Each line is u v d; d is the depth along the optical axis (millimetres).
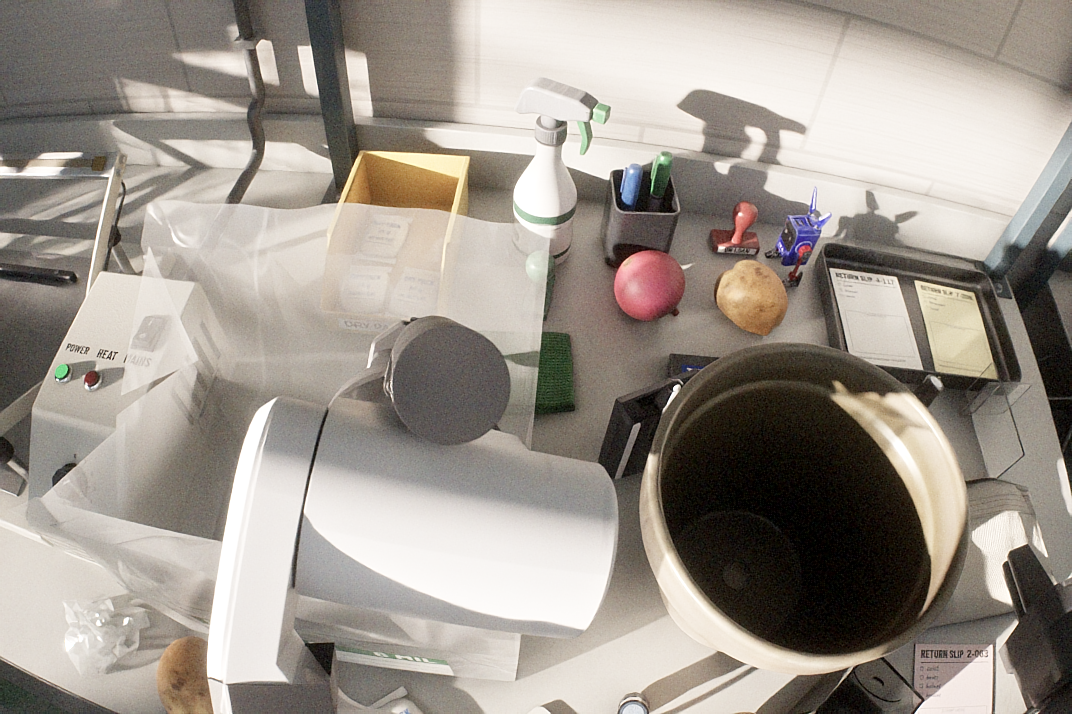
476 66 766
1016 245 801
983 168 774
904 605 420
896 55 674
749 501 624
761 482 605
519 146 831
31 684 1131
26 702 1098
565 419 694
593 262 824
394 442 208
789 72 721
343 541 187
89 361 536
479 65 764
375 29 731
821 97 741
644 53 730
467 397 194
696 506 610
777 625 565
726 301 750
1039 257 880
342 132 792
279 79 793
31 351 653
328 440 198
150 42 742
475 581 197
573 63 751
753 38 693
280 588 177
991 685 521
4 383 623
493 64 762
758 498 619
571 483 218
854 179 831
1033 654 360
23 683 1126
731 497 622
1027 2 572
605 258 815
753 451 579
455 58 759
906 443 493
